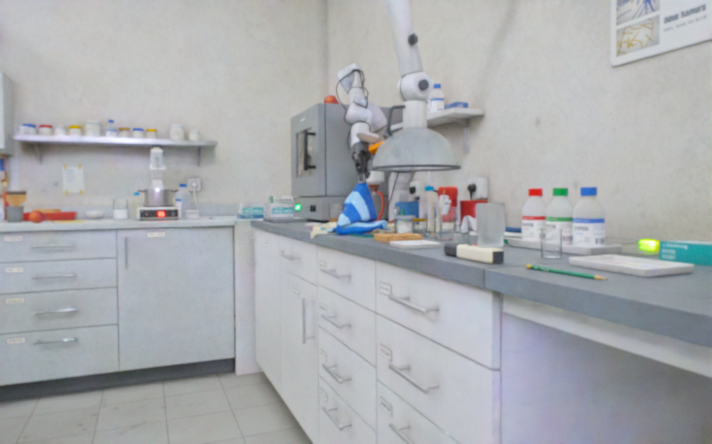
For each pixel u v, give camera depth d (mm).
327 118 2471
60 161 3252
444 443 1071
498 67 2014
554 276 810
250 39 3673
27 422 2362
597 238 1090
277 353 2436
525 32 1869
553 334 966
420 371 1161
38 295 2602
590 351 1001
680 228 1339
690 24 1301
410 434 1210
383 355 1338
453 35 2302
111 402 2587
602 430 1017
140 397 2649
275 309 2459
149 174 3445
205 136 3573
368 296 1426
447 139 2361
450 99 2332
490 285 888
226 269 2943
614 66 1515
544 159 1790
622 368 1034
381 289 1342
